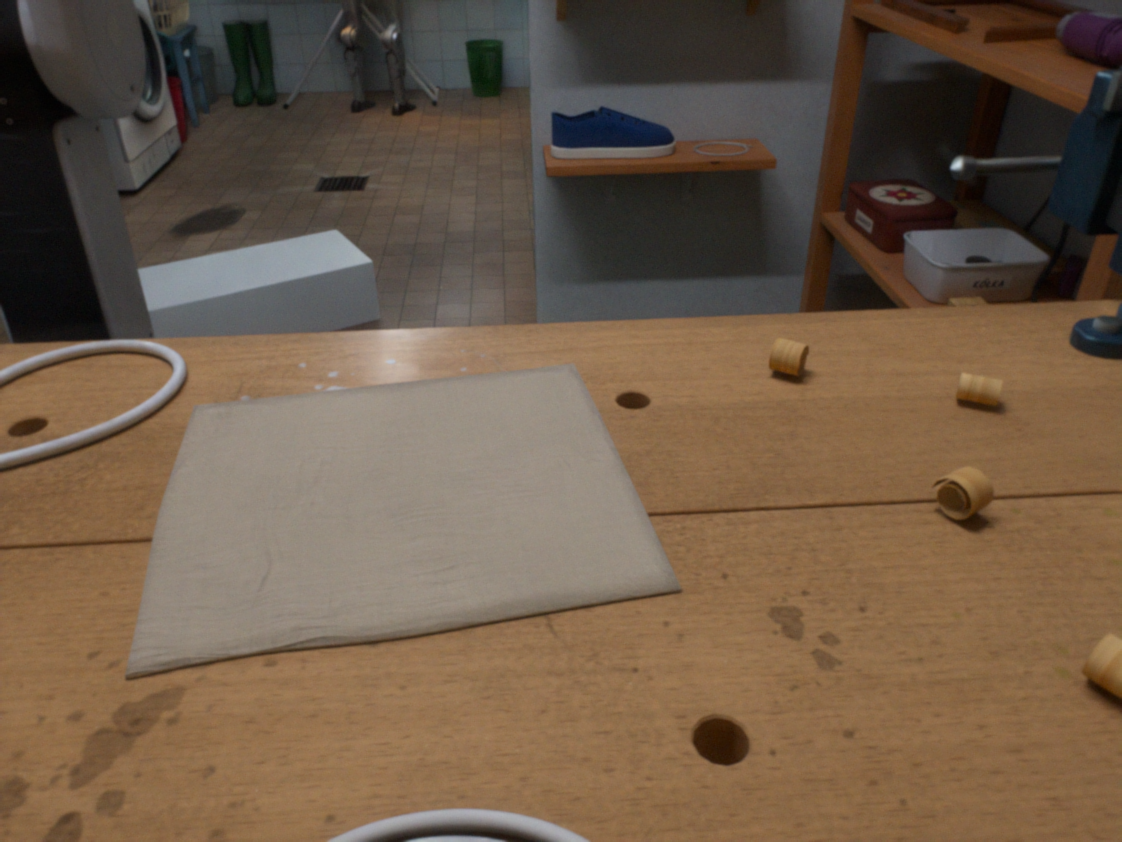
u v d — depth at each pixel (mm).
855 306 2033
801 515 395
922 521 390
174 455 442
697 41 1709
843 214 1769
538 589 354
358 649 331
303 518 395
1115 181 585
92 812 277
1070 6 1399
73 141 870
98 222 914
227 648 330
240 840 268
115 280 946
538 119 1767
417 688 315
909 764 287
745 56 1729
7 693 317
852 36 1608
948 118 1818
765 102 1777
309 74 4840
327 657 328
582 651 329
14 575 369
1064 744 293
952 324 553
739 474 422
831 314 567
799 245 1945
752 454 436
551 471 423
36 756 294
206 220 3256
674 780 283
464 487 413
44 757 294
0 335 2481
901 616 342
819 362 514
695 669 321
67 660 329
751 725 300
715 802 276
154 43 3626
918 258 1427
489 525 389
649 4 1669
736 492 410
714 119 1789
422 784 283
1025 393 481
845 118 1685
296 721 304
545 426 456
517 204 3369
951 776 283
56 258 896
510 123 4403
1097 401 473
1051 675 317
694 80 1746
